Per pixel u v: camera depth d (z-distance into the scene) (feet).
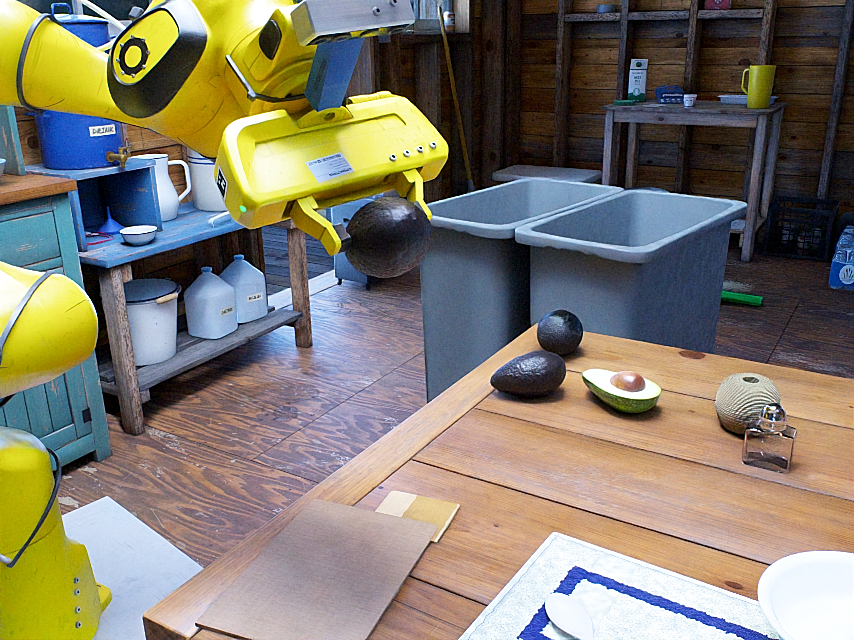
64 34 2.674
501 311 5.330
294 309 10.819
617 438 3.302
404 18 1.960
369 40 13.351
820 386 3.732
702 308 5.445
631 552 2.589
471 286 5.365
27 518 2.555
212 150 2.558
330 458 8.112
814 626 2.196
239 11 2.188
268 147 2.060
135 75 2.227
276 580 2.462
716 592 2.380
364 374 10.070
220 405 9.311
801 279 13.428
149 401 9.447
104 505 3.627
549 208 6.597
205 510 7.273
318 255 15.417
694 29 15.414
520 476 3.035
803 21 14.862
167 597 2.422
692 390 3.717
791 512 2.781
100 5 11.292
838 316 11.720
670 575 2.457
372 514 2.794
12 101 2.639
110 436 8.643
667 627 2.246
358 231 2.029
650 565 2.504
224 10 2.195
